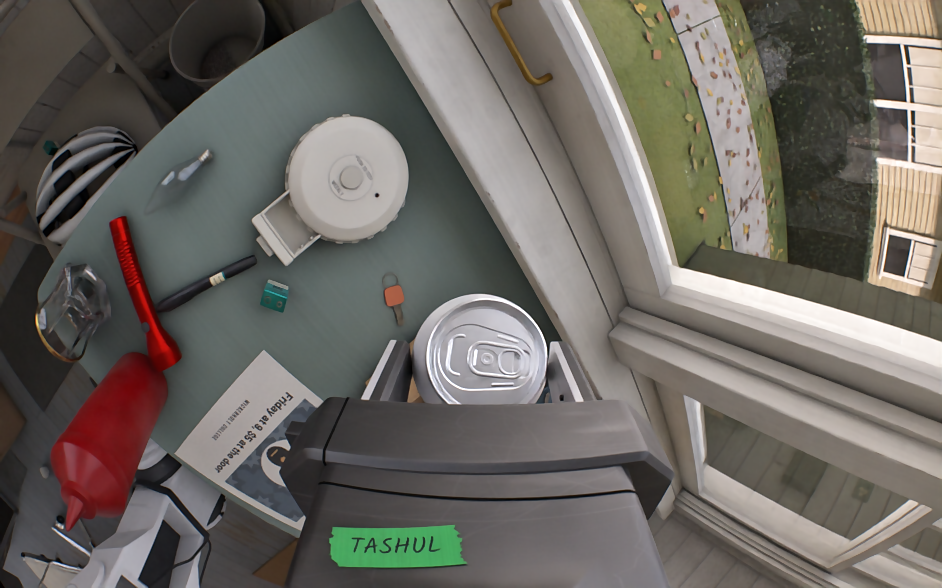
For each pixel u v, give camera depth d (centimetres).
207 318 30.1
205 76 70.0
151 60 55.1
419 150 39.3
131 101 35.8
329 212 32.2
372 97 35.1
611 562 5.6
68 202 25.5
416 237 41.4
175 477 34.1
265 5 73.1
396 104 36.7
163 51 56.9
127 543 18.0
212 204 28.5
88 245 20.2
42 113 26.4
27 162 21.6
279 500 37.1
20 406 35.8
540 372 15.7
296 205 30.9
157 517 25.8
